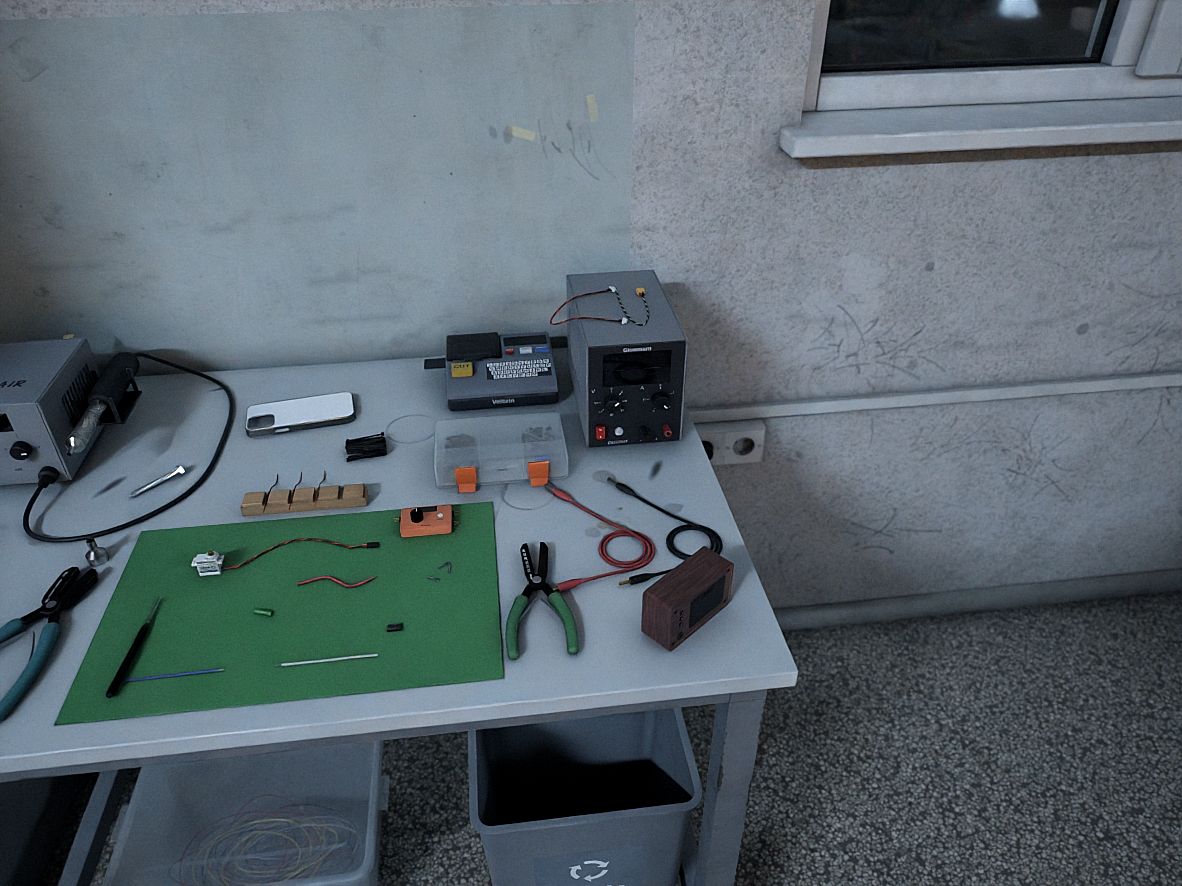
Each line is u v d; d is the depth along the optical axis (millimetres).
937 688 1762
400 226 1277
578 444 1176
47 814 1486
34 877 1432
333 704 822
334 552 997
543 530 1029
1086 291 1494
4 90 1111
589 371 1088
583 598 935
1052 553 1865
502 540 1015
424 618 910
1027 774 1598
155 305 1299
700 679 843
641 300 1178
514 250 1321
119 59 1107
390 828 1520
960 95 1347
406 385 1309
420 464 1141
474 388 1228
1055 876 1440
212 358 1359
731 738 931
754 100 1238
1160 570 1943
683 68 1201
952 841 1492
